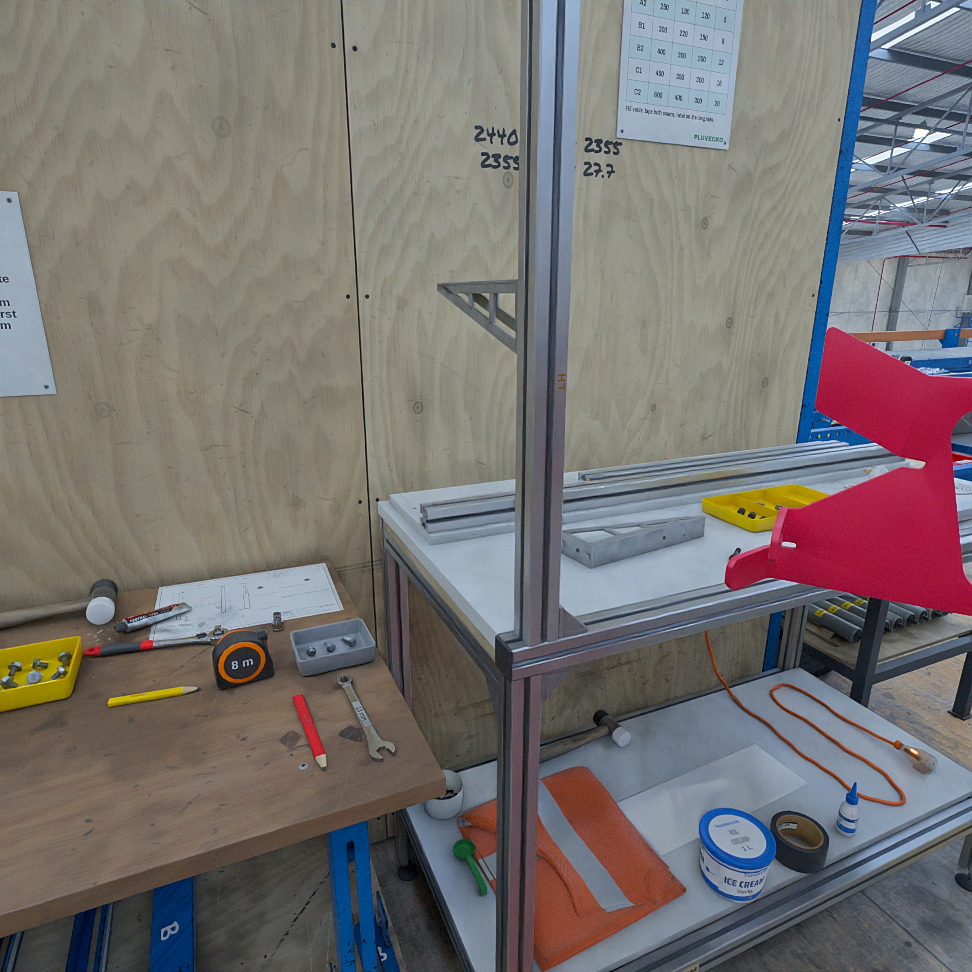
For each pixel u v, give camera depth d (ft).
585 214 4.356
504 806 2.676
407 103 3.719
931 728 6.480
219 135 3.393
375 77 3.616
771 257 5.099
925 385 1.953
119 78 3.162
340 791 2.253
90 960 3.155
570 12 1.835
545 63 1.845
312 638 3.180
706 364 5.127
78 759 2.407
